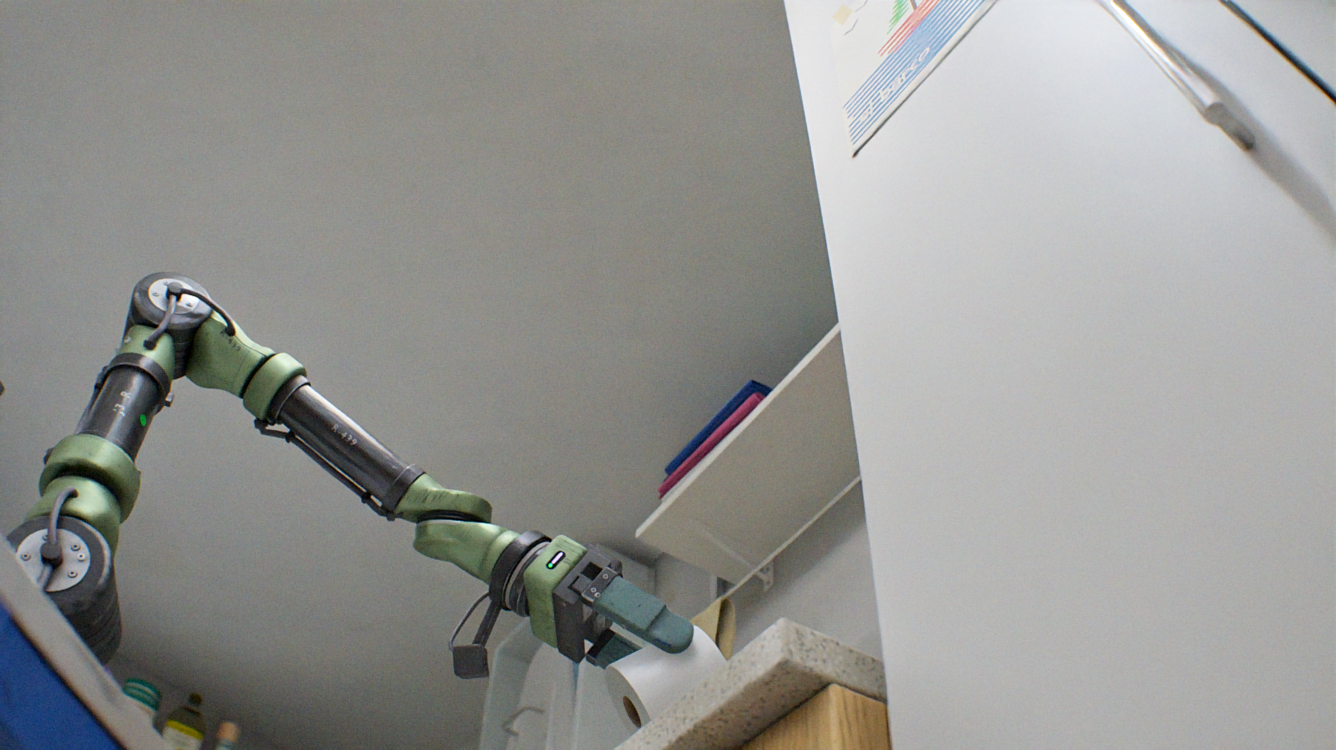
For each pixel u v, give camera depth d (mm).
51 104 1668
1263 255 414
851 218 808
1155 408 435
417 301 1826
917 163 754
